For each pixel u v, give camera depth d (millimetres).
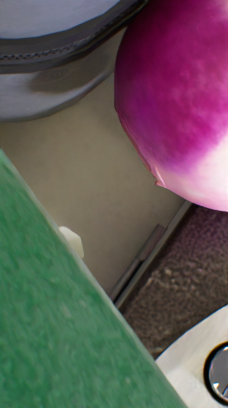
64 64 326
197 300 364
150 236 409
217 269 366
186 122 305
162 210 423
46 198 419
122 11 308
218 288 365
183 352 361
